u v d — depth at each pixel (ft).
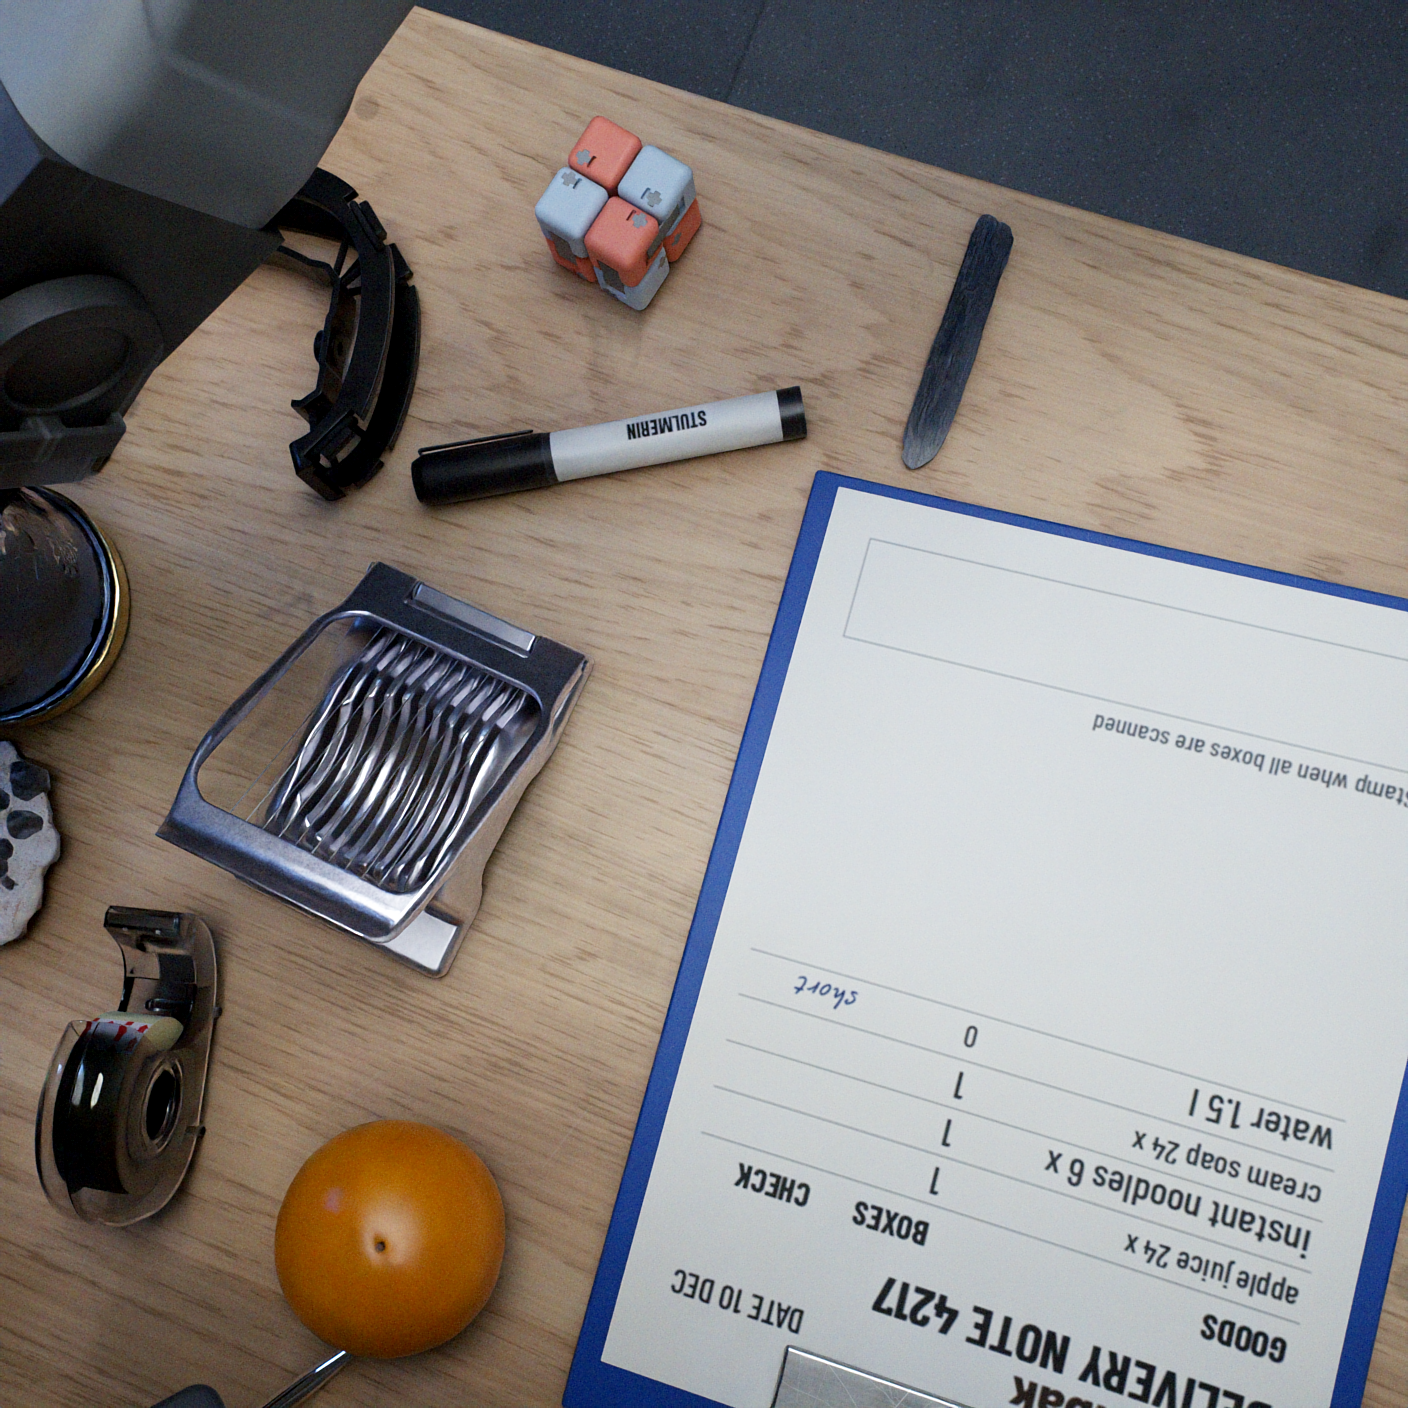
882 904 1.690
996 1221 1.637
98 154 0.816
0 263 0.850
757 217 1.814
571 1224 1.715
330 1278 1.533
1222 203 4.693
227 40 0.814
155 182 0.855
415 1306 1.526
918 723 1.706
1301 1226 1.596
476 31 1.890
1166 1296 1.606
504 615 1.804
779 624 1.745
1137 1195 1.620
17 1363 1.787
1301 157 4.675
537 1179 1.726
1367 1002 1.610
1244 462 1.704
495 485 1.776
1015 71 4.829
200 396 1.889
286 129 0.883
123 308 0.897
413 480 1.782
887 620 1.724
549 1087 1.735
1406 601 1.653
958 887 1.680
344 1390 1.731
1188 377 1.723
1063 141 4.783
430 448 1.795
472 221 1.864
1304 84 4.698
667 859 1.745
